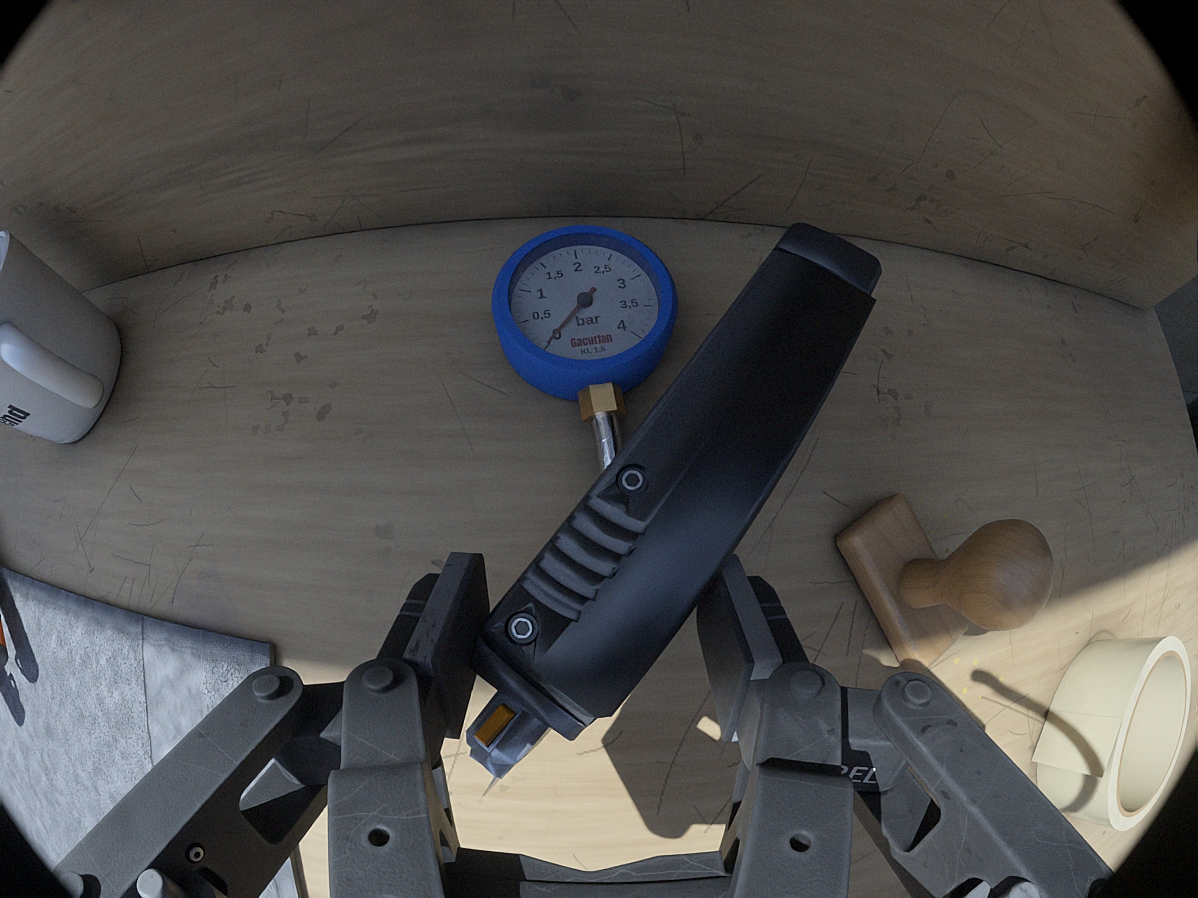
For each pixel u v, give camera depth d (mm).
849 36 109
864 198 182
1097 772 91
